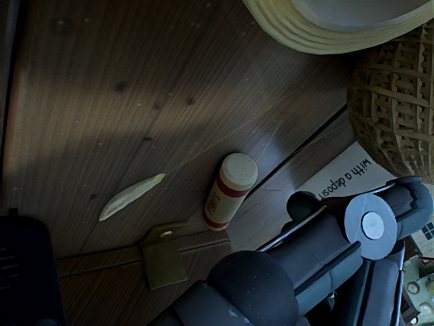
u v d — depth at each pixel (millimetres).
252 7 71
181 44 106
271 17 76
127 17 91
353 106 140
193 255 267
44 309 126
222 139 166
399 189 112
